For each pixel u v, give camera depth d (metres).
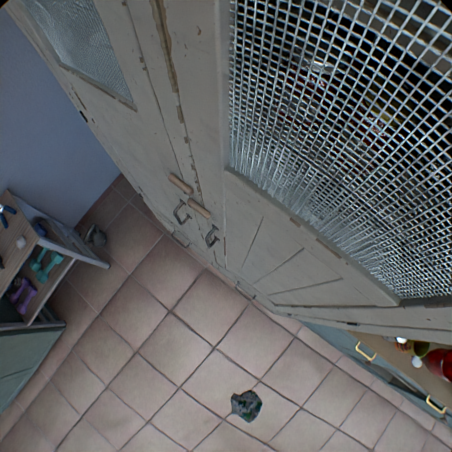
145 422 1.425
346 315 0.485
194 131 0.292
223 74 0.184
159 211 1.292
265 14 0.119
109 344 1.574
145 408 1.456
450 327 0.216
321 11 0.460
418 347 0.691
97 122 0.623
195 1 0.124
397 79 0.292
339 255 0.303
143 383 1.507
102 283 1.686
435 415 1.186
